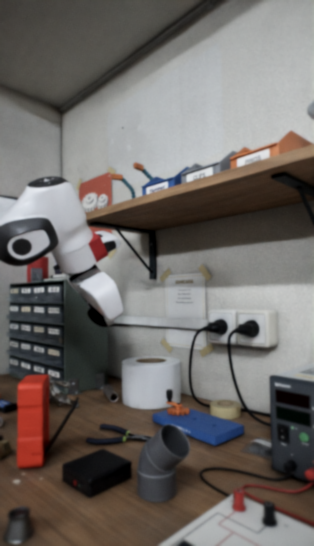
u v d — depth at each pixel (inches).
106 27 43.60
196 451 25.41
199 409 34.80
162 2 39.97
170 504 19.00
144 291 45.96
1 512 18.56
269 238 33.92
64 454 25.26
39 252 25.26
